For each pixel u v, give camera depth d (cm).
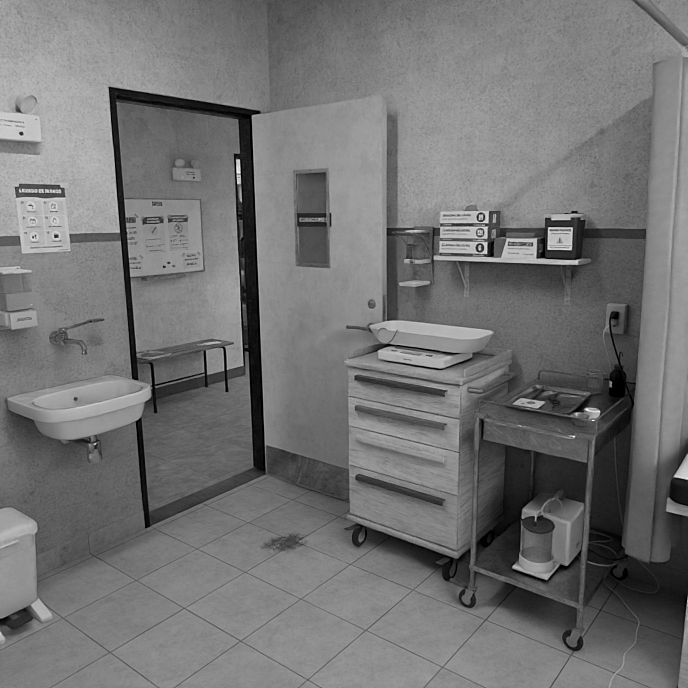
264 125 344.7
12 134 248.4
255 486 375.8
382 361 285.5
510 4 268.6
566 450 223.3
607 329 262.0
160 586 275.4
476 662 226.4
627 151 250.0
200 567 289.8
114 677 221.3
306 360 354.1
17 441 270.0
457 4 283.0
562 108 262.4
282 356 365.3
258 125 347.4
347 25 320.2
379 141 301.2
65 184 273.2
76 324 277.9
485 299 298.1
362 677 219.8
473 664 225.4
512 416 233.5
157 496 363.9
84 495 297.5
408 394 272.2
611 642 236.0
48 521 285.0
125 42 287.5
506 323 293.6
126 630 246.3
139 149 516.6
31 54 256.5
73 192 276.7
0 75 248.4
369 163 306.8
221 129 579.4
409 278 322.2
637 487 230.0
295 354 358.6
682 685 209.5
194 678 220.3
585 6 250.8
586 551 222.3
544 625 246.2
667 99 204.9
